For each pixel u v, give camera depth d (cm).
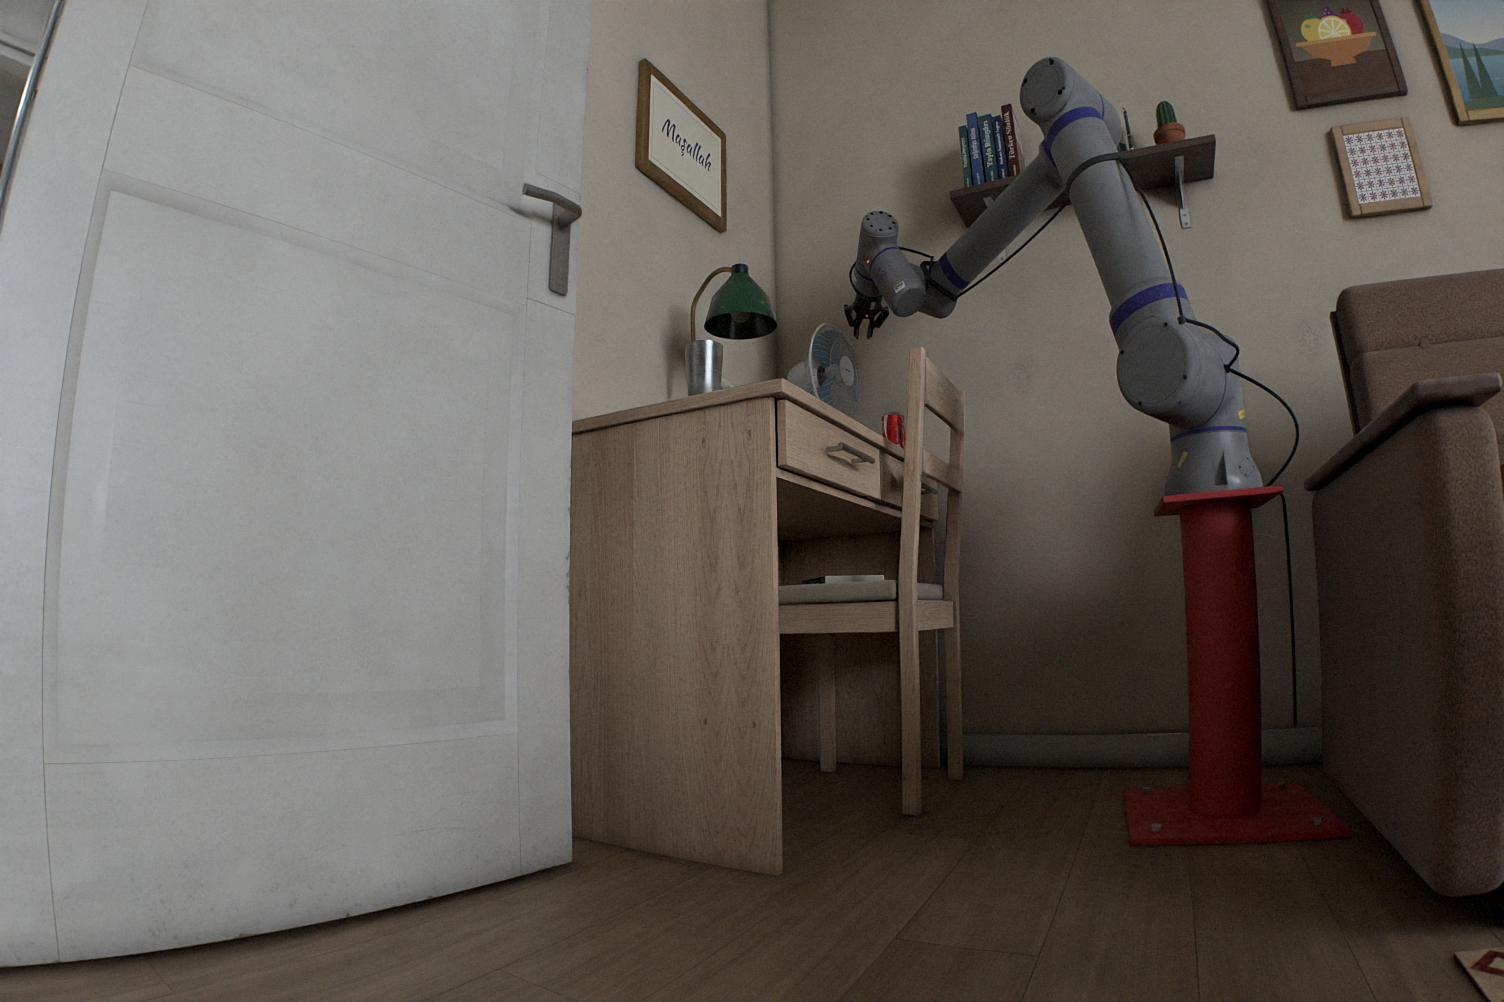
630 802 135.3
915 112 230.5
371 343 103.2
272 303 91.3
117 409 74.2
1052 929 89.5
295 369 93.6
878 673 213.1
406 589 104.9
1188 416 125.7
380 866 95.8
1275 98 173.1
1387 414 77.1
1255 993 63.7
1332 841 102.2
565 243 133.6
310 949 80.9
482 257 119.6
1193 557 133.0
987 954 84.5
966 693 205.2
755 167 245.3
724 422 133.0
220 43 84.5
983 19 220.8
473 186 119.9
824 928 96.5
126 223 75.6
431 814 103.4
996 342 210.7
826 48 250.4
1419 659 69.9
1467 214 144.1
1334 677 112.1
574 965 84.7
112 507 73.1
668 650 134.2
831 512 173.3
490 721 114.6
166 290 79.5
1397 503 76.6
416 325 109.5
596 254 170.4
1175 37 188.8
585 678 143.6
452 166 116.7
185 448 81.0
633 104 186.6
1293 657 126.4
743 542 128.5
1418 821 67.5
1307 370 166.1
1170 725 176.3
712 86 223.8
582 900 107.2
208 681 80.8
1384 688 83.4
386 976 77.0
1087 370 196.6
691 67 213.5
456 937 90.4
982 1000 73.2
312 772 90.0
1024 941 86.9
